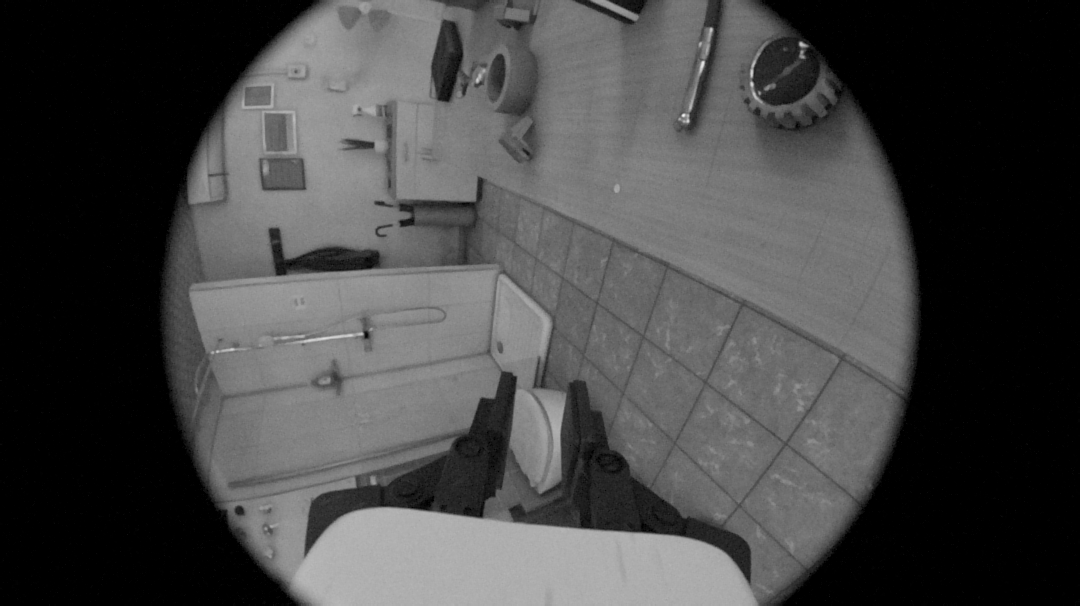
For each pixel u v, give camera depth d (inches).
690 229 11.89
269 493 60.33
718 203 10.82
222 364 75.27
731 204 10.43
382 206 113.82
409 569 2.28
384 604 1.98
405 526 2.66
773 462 39.70
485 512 60.11
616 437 66.87
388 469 72.17
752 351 41.44
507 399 4.87
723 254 10.90
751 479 42.47
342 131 96.86
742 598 2.25
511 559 2.48
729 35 9.34
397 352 100.30
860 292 7.54
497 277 105.46
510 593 2.20
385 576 2.19
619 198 14.78
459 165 33.14
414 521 2.73
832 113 7.37
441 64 31.73
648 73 12.43
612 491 3.63
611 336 65.00
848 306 7.84
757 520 41.69
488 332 114.13
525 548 2.60
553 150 18.76
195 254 87.57
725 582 2.41
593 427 4.50
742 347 42.61
